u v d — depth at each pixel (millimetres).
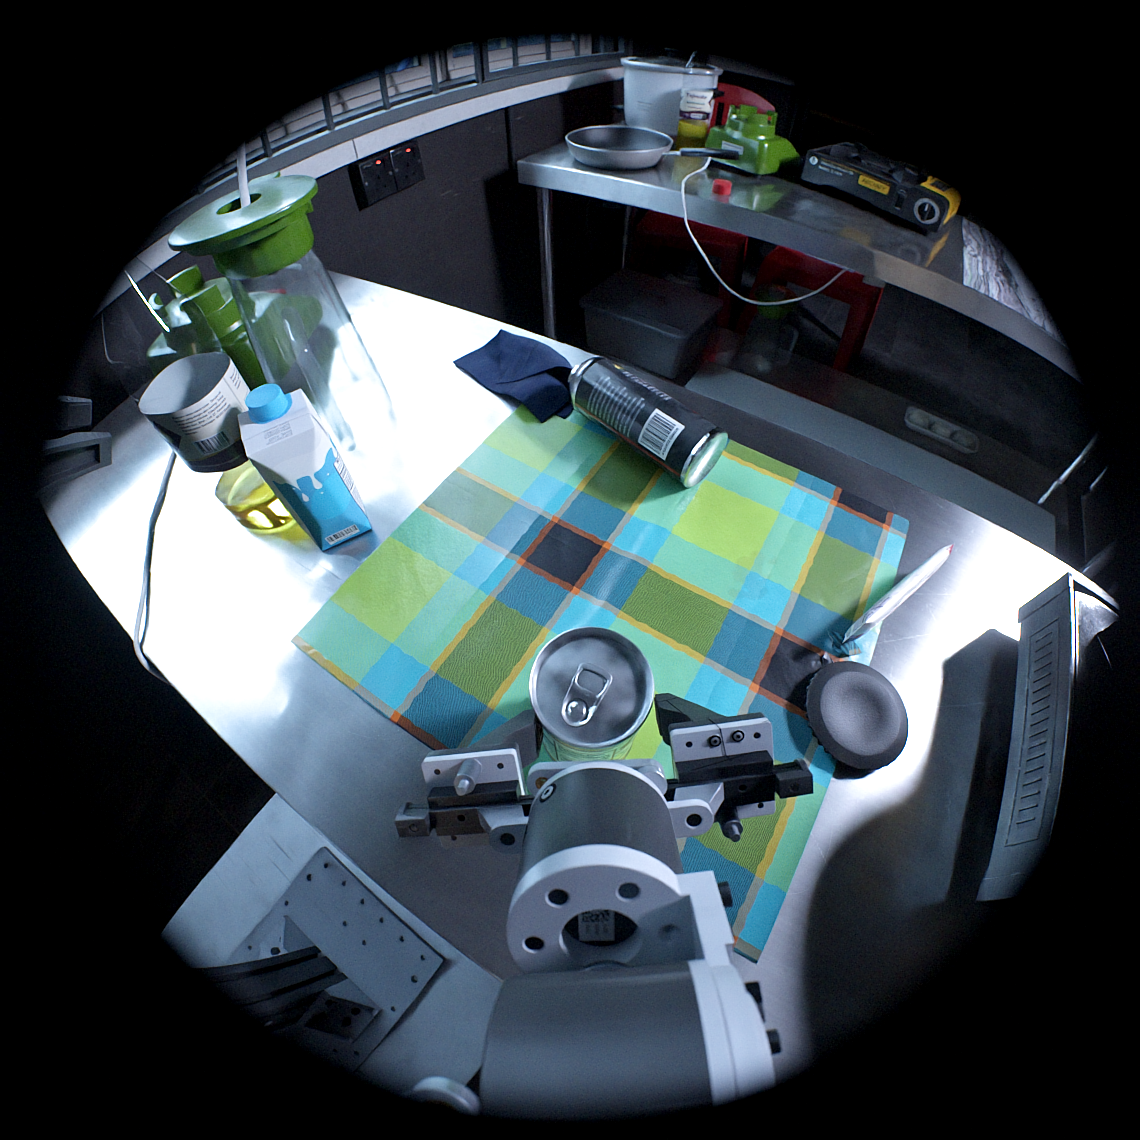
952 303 803
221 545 461
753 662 392
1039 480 1314
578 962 131
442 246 1156
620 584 429
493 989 521
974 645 398
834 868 312
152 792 1049
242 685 385
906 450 1359
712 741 197
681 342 1375
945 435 1365
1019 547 454
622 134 1092
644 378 587
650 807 158
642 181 968
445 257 1184
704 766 193
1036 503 1264
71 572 737
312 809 335
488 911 303
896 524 467
